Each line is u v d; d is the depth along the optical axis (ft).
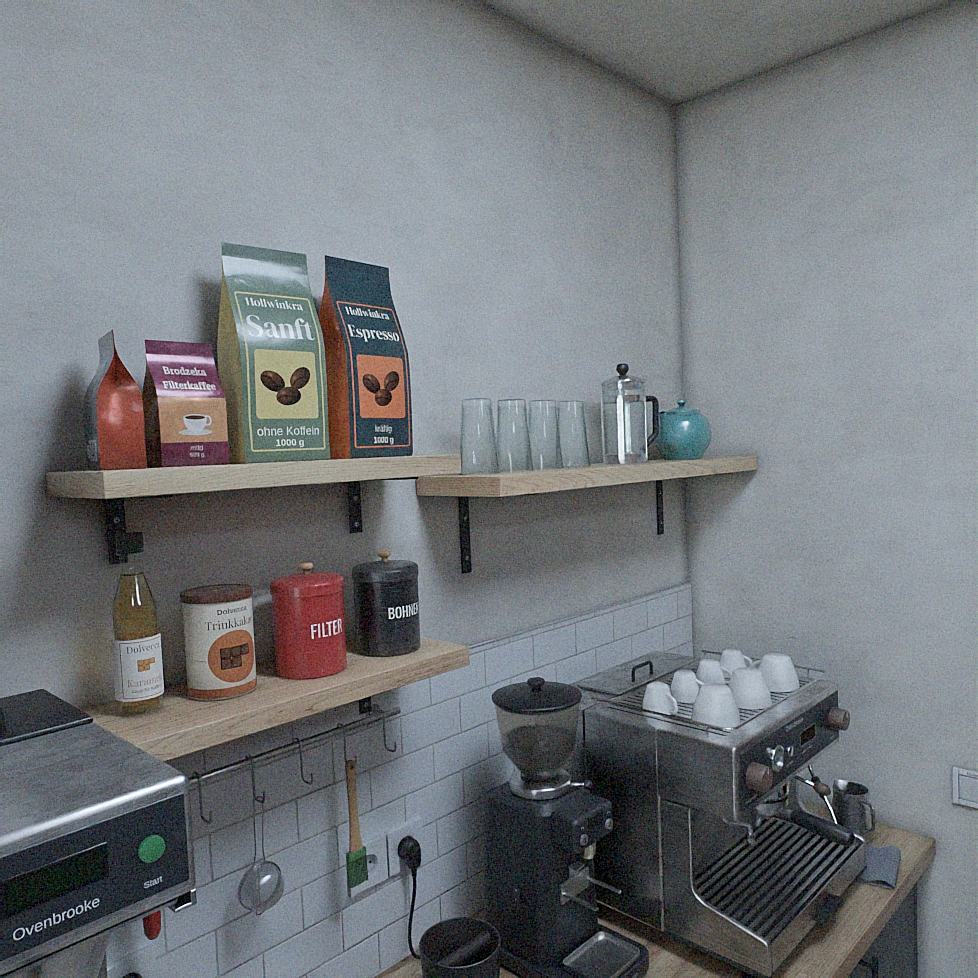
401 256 4.773
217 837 3.930
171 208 3.758
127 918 2.180
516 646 5.516
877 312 5.959
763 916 4.562
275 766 4.160
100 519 3.542
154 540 3.718
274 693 3.590
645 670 5.792
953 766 5.816
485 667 5.295
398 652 4.158
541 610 5.752
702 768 4.473
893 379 5.914
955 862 5.853
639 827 4.806
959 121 5.501
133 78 3.625
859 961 5.071
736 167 6.648
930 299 5.704
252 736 4.062
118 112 3.579
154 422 3.457
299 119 4.255
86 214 3.486
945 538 5.746
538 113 5.667
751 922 4.750
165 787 2.248
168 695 3.626
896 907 5.290
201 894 3.873
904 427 5.885
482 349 5.283
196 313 3.853
